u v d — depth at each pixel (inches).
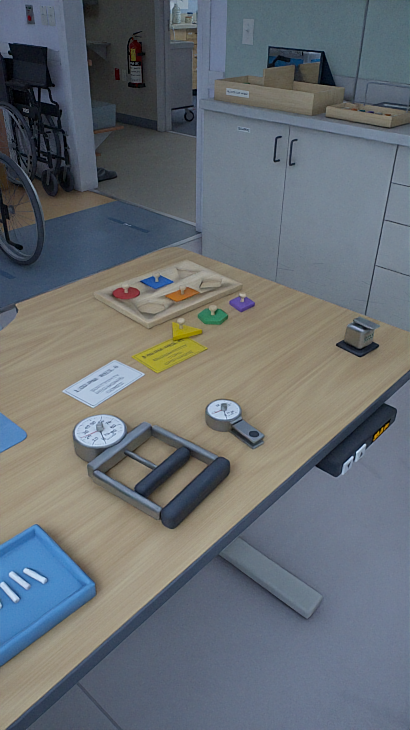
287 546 65.93
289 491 73.13
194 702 51.39
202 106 106.69
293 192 102.61
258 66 119.23
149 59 238.74
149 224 153.24
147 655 54.89
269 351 43.82
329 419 37.06
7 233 125.58
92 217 156.90
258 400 38.60
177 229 150.53
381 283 98.21
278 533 67.47
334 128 91.18
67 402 37.99
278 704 51.39
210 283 53.05
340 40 105.92
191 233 148.32
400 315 98.25
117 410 37.39
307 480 74.82
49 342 44.26
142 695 51.80
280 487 32.14
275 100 98.36
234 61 122.53
